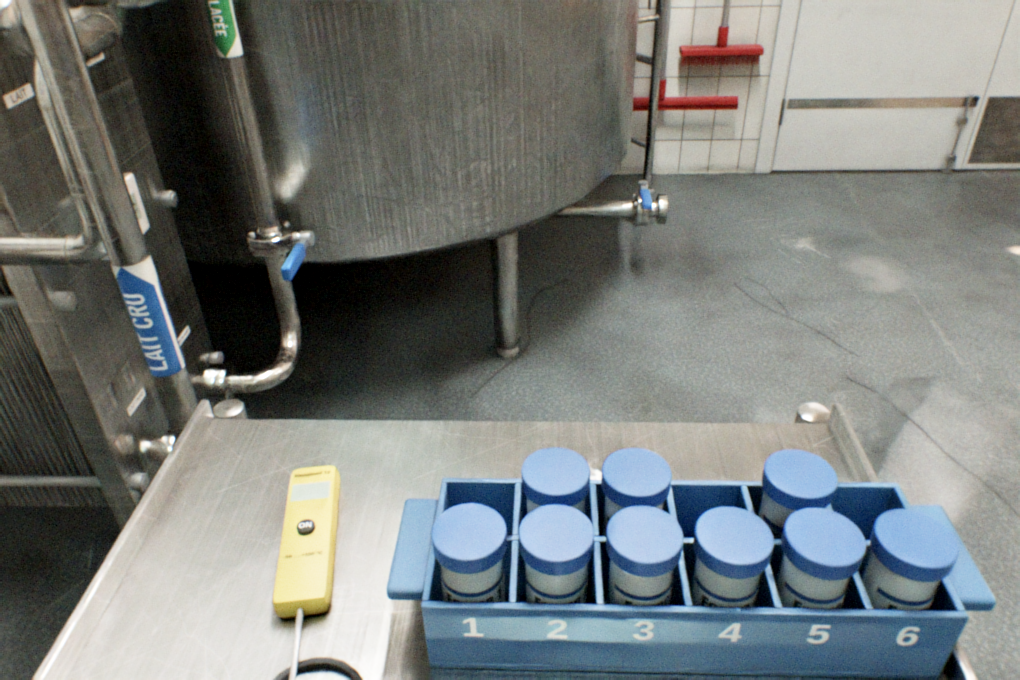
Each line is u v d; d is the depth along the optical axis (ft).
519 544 1.313
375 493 1.788
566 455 1.467
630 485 1.397
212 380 4.908
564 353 6.919
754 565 1.248
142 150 4.354
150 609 1.536
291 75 4.559
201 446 1.941
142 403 4.361
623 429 1.954
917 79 9.570
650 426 1.961
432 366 6.804
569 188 5.873
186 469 1.872
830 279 7.901
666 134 10.089
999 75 9.503
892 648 1.322
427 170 5.072
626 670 1.391
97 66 3.919
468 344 7.078
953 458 5.671
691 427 1.954
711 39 9.400
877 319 7.254
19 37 3.093
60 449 4.239
